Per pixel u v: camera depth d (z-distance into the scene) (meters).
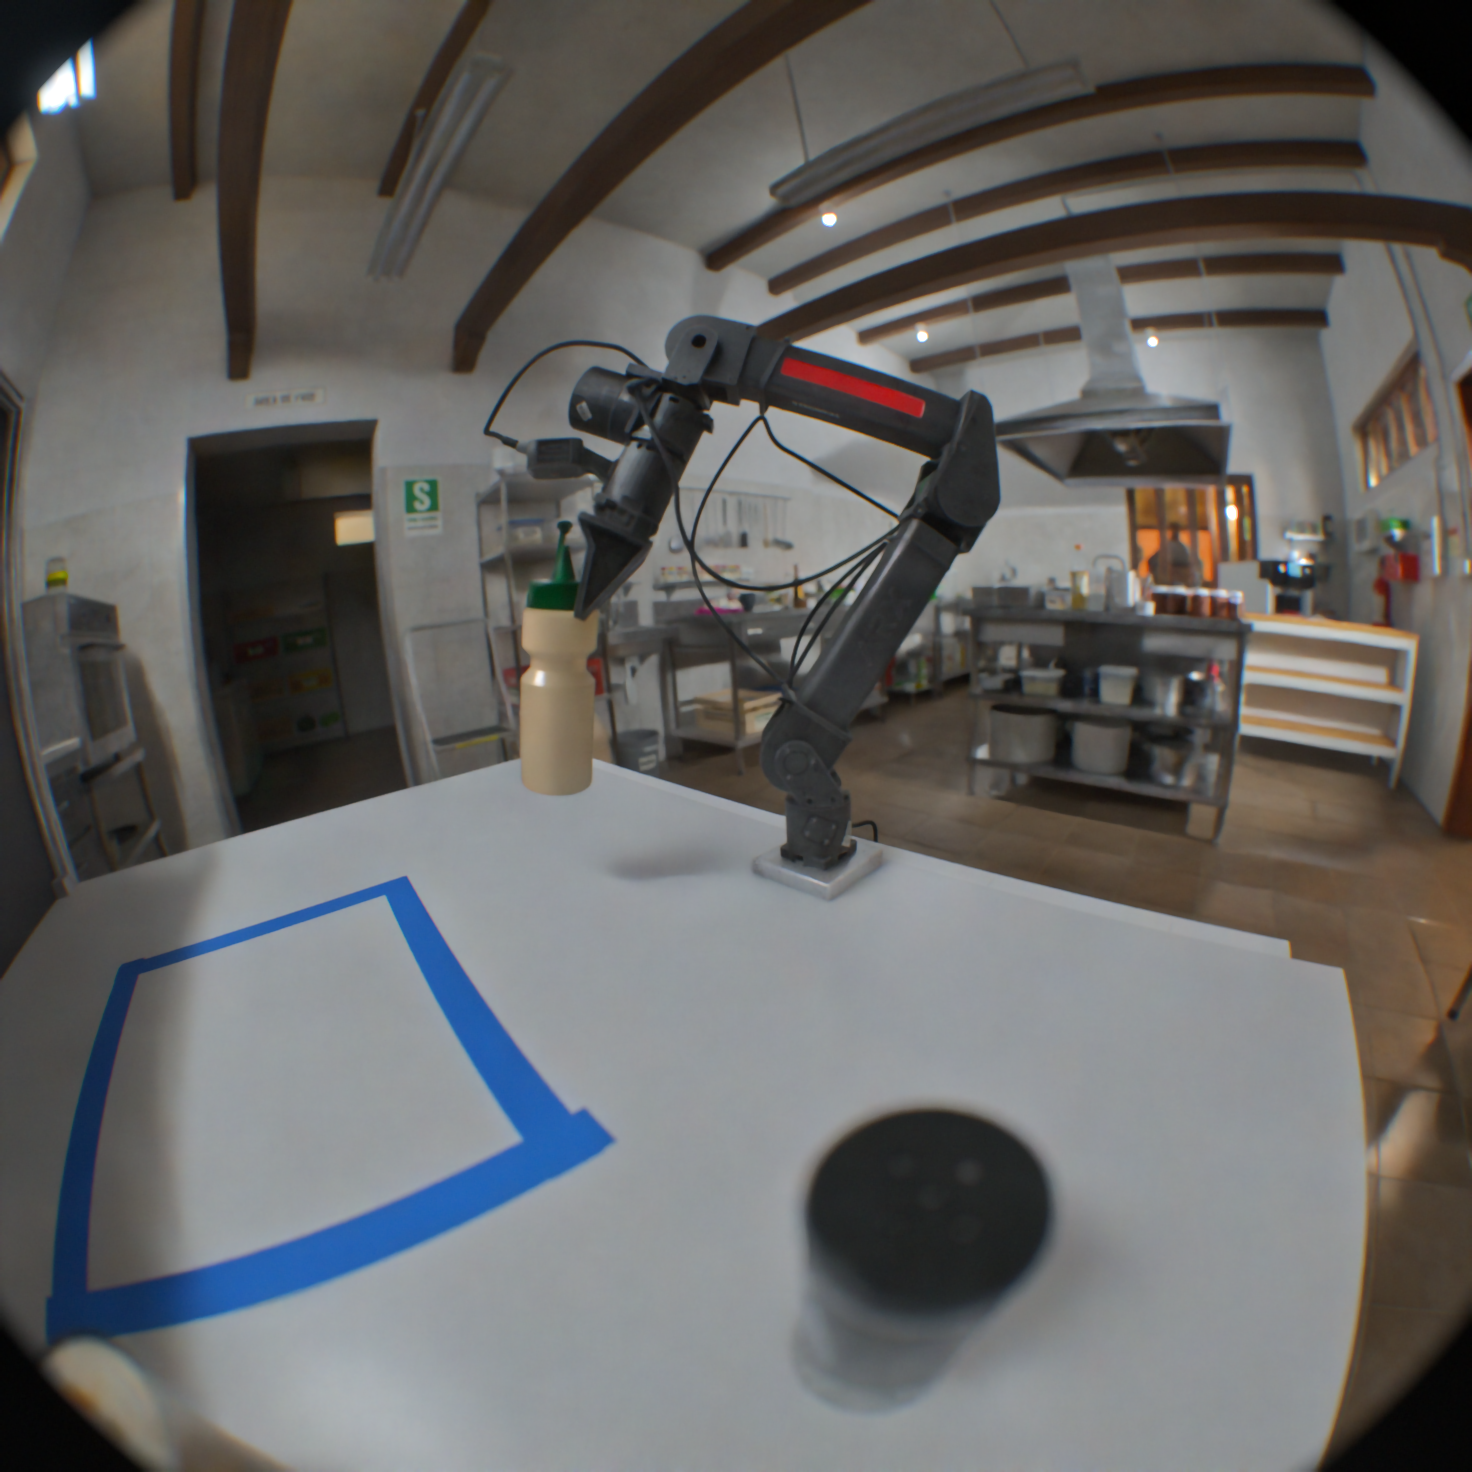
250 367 1.569
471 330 2.091
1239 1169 0.137
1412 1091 0.399
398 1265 0.143
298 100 0.817
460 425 2.390
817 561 4.530
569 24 0.952
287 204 1.345
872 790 2.770
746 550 3.847
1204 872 1.533
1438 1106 0.314
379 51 0.765
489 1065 0.286
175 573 1.559
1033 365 4.770
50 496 0.994
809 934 0.421
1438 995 0.546
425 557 2.411
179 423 1.401
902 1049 0.288
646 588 3.336
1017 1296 0.126
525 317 2.468
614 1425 0.089
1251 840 1.649
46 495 0.975
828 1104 0.255
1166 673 2.075
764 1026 0.323
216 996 0.300
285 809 2.941
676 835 0.631
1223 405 1.657
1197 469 2.954
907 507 0.460
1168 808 2.096
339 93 0.902
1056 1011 0.291
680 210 2.586
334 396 1.909
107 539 1.274
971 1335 0.072
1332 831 1.512
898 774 2.972
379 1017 0.317
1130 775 2.037
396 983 0.359
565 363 2.702
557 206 1.328
